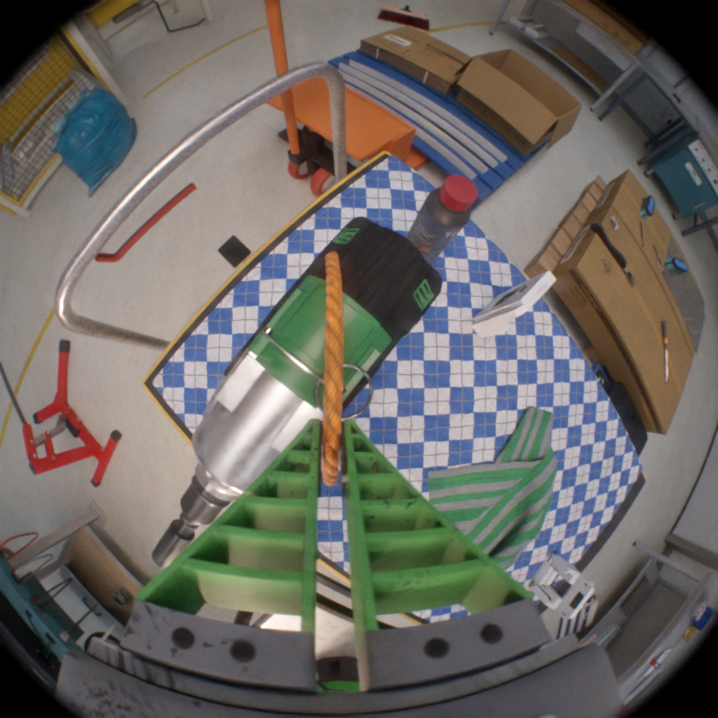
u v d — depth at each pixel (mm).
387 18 1258
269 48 1235
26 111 763
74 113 689
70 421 1060
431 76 1048
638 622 991
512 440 403
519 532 378
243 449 155
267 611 58
